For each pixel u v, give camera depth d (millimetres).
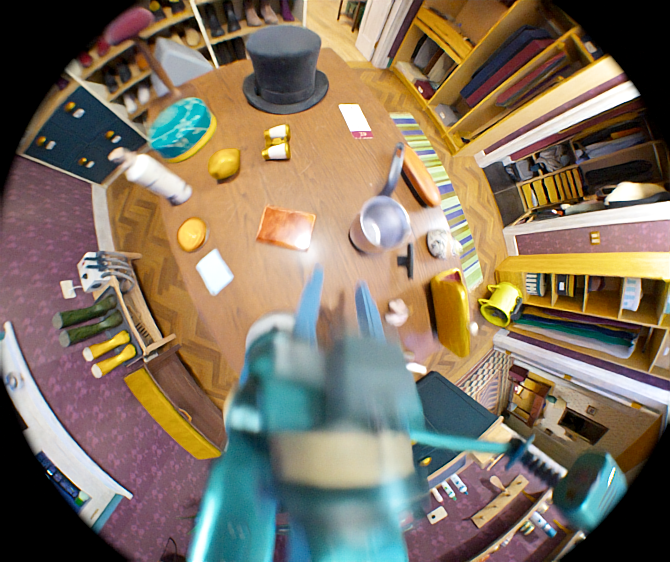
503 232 1705
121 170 675
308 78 231
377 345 65
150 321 844
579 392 868
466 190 1503
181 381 851
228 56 504
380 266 371
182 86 184
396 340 73
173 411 633
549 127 567
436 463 666
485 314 1588
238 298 312
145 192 819
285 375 58
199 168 261
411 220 380
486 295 1681
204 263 285
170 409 622
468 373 1750
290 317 294
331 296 353
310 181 323
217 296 301
